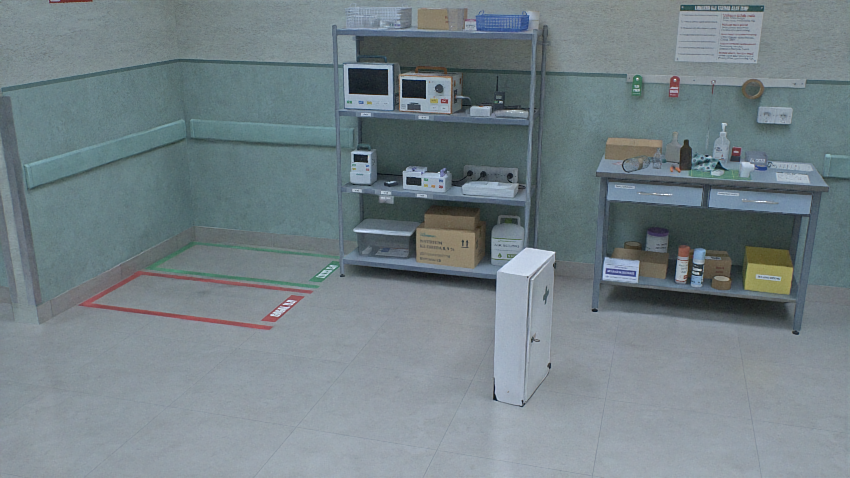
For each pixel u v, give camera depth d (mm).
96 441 3263
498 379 3540
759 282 4288
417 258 4923
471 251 4798
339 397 3601
